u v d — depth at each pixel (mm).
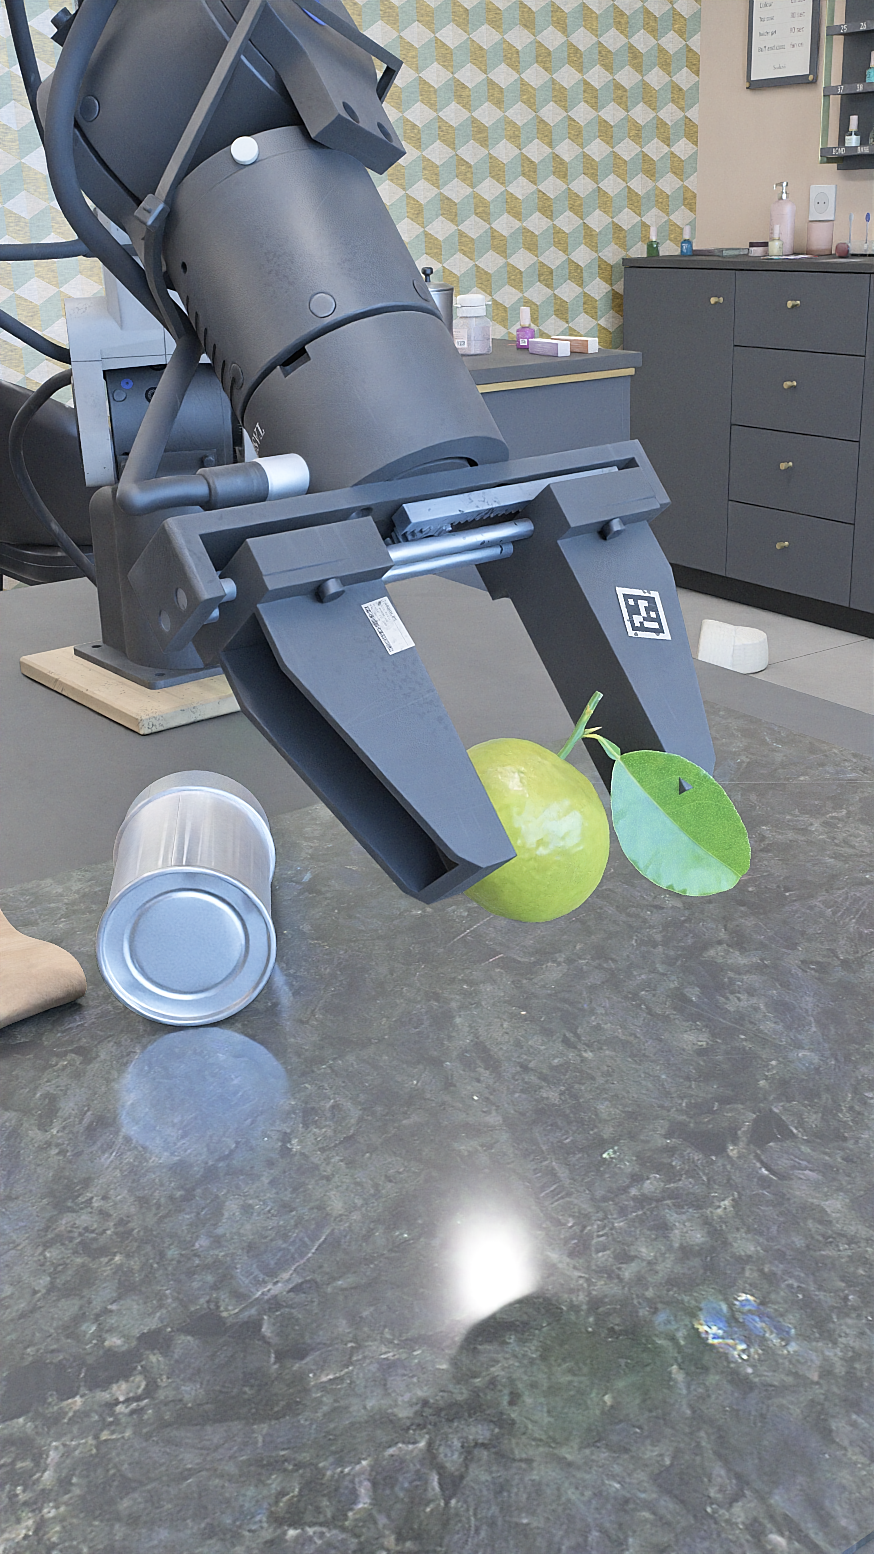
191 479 346
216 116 378
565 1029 445
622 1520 280
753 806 600
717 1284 340
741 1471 290
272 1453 298
